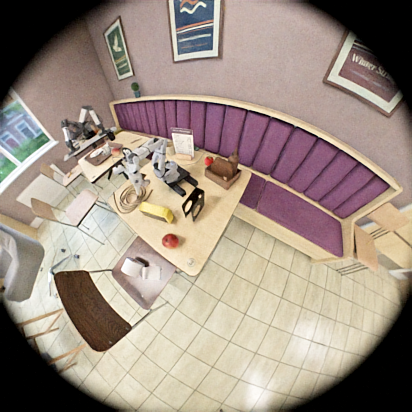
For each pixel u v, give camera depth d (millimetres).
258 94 673
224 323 729
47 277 730
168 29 456
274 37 314
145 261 653
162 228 488
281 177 957
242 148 1005
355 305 581
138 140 961
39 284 648
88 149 1596
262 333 648
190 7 285
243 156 1052
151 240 456
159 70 827
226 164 545
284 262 1009
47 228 1111
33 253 438
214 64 624
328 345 439
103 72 1040
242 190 607
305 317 665
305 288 828
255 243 1143
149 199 573
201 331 691
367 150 415
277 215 835
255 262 1033
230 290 897
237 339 639
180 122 1153
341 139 517
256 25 296
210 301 845
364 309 514
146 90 1109
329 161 608
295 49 314
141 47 638
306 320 645
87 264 934
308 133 599
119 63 847
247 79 620
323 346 449
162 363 500
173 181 588
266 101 683
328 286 788
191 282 941
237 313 775
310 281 859
